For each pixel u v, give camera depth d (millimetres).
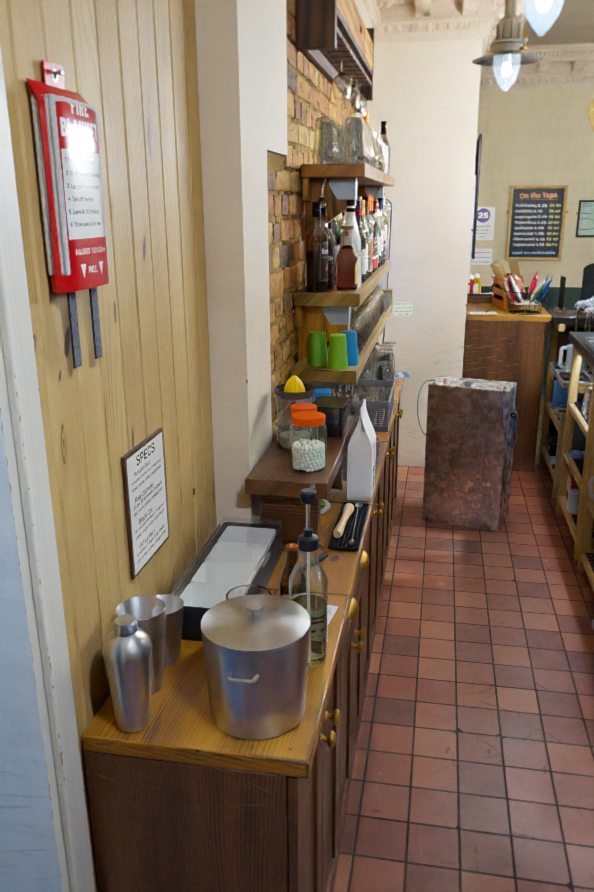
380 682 3025
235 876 1404
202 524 2059
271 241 2279
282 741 1350
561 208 6994
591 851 2231
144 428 1616
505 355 5170
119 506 1504
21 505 1143
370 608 2852
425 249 5057
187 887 1434
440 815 2366
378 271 3414
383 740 2698
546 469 5428
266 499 2108
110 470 1456
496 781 2503
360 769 2560
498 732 2735
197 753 1334
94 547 1402
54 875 1332
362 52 3223
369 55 3480
